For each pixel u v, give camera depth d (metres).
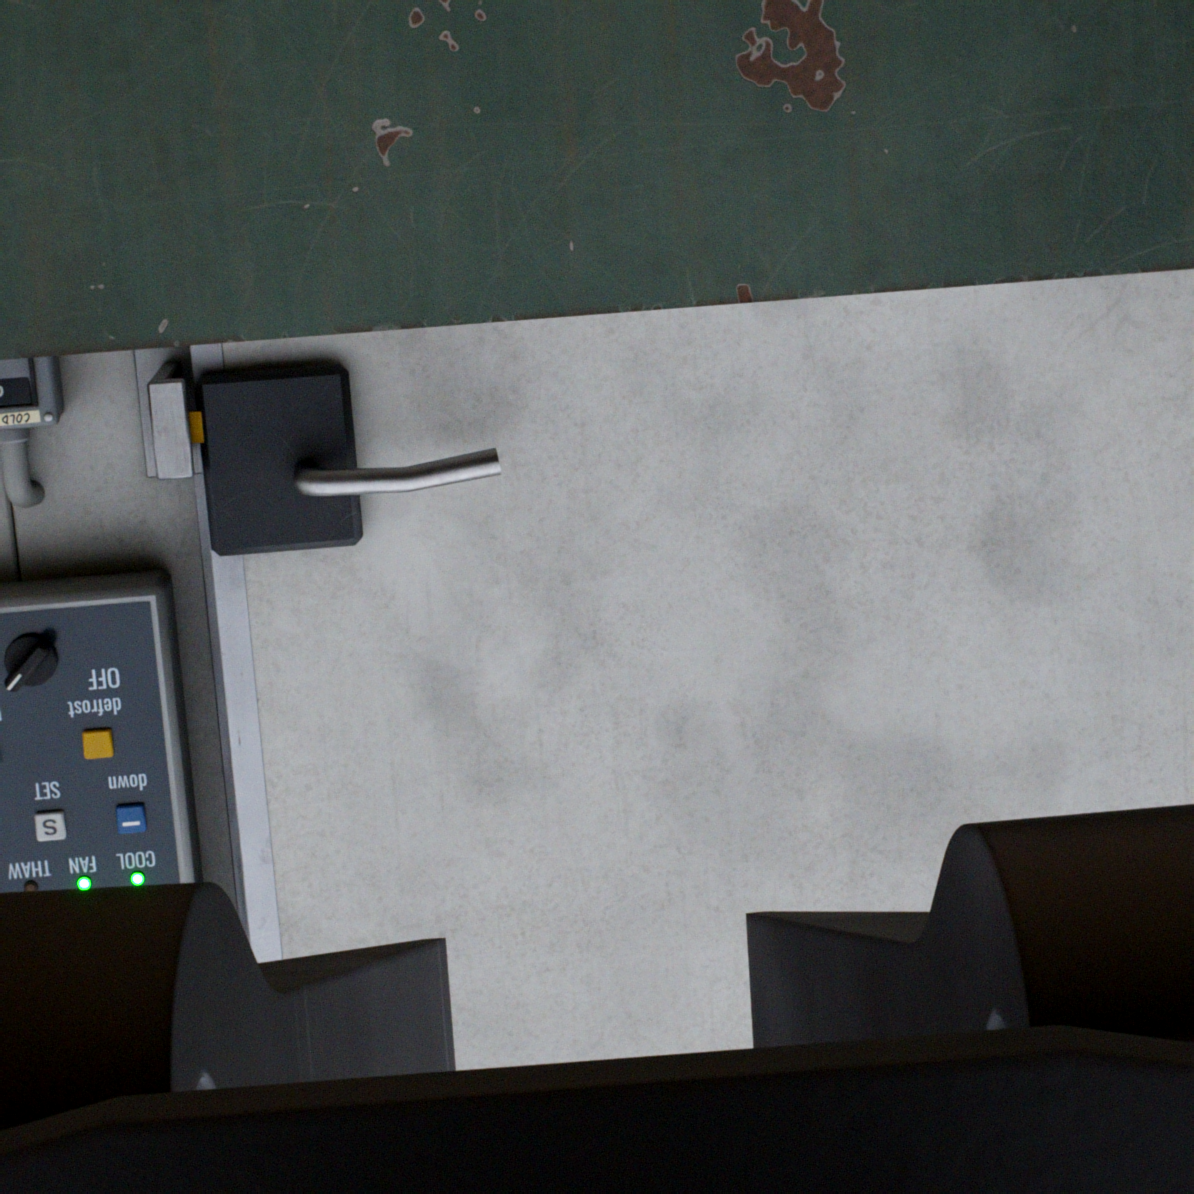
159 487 1.955
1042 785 1.964
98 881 1.932
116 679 1.904
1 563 1.956
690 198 0.651
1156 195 0.661
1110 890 0.116
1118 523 1.929
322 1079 0.144
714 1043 1.981
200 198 0.641
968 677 1.942
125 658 1.901
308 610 1.889
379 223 0.646
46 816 1.914
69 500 1.951
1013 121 0.654
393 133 0.642
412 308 0.651
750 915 0.187
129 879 1.934
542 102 0.644
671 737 1.931
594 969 1.961
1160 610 1.945
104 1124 0.073
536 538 1.893
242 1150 0.073
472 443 1.876
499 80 0.642
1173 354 1.908
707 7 0.643
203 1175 0.073
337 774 1.915
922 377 1.895
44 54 0.631
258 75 0.637
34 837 1.922
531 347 1.866
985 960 0.121
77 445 1.943
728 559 1.909
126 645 1.900
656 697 1.924
